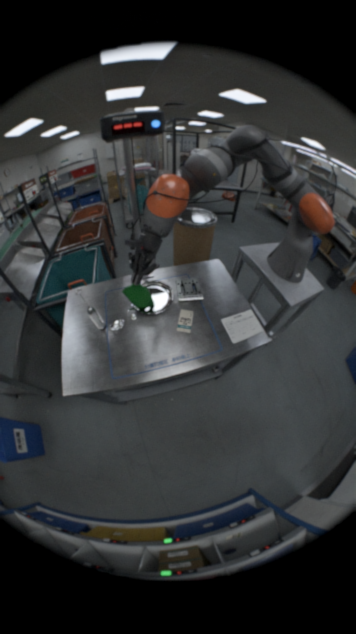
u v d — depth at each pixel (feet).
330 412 2.893
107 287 2.354
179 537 0.906
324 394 3.283
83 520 1.150
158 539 0.854
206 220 4.284
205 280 2.422
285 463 2.354
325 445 2.297
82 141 10.747
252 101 2.694
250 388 3.712
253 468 2.464
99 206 6.154
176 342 1.868
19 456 1.492
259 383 3.767
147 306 2.071
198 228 4.221
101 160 14.112
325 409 2.999
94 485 2.165
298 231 1.851
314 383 3.550
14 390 2.690
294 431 2.858
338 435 2.323
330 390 3.307
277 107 2.298
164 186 1.240
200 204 10.393
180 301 2.183
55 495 1.609
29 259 3.199
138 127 0.441
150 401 3.602
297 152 10.168
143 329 1.962
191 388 3.788
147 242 1.530
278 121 4.249
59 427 2.980
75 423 3.122
